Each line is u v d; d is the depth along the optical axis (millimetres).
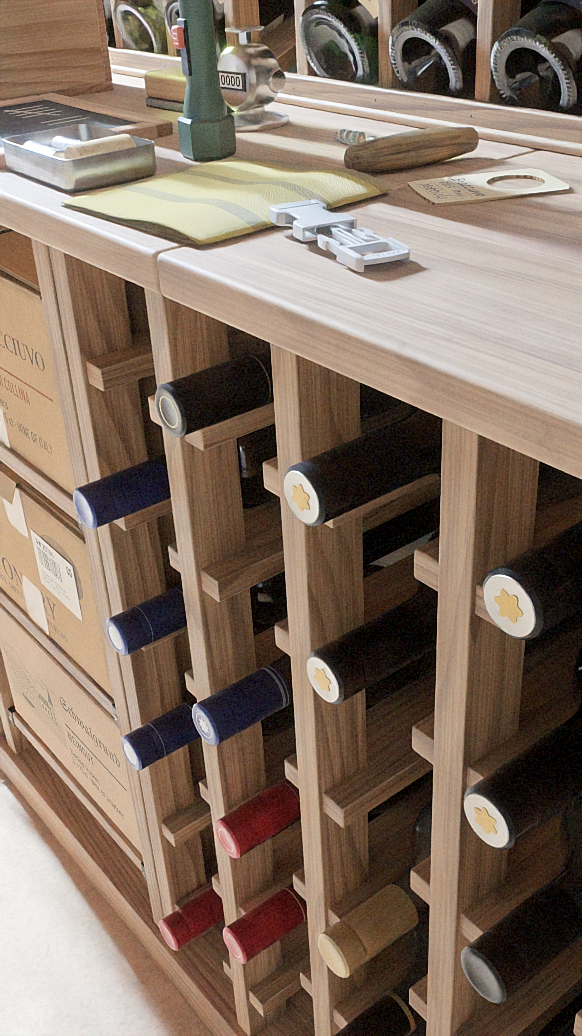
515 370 417
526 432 401
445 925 640
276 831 803
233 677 808
